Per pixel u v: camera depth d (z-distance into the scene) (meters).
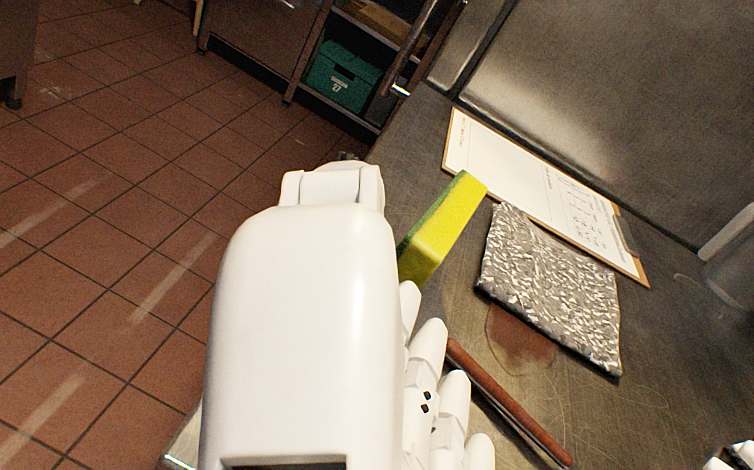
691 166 0.838
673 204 0.876
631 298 0.636
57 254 1.365
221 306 0.050
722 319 0.729
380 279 0.051
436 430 0.164
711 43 0.746
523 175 0.749
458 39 0.826
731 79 0.763
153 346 1.306
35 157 1.565
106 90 1.963
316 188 0.076
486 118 0.879
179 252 1.566
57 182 1.537
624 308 0.607
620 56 0.783
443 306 0.445
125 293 1.377
